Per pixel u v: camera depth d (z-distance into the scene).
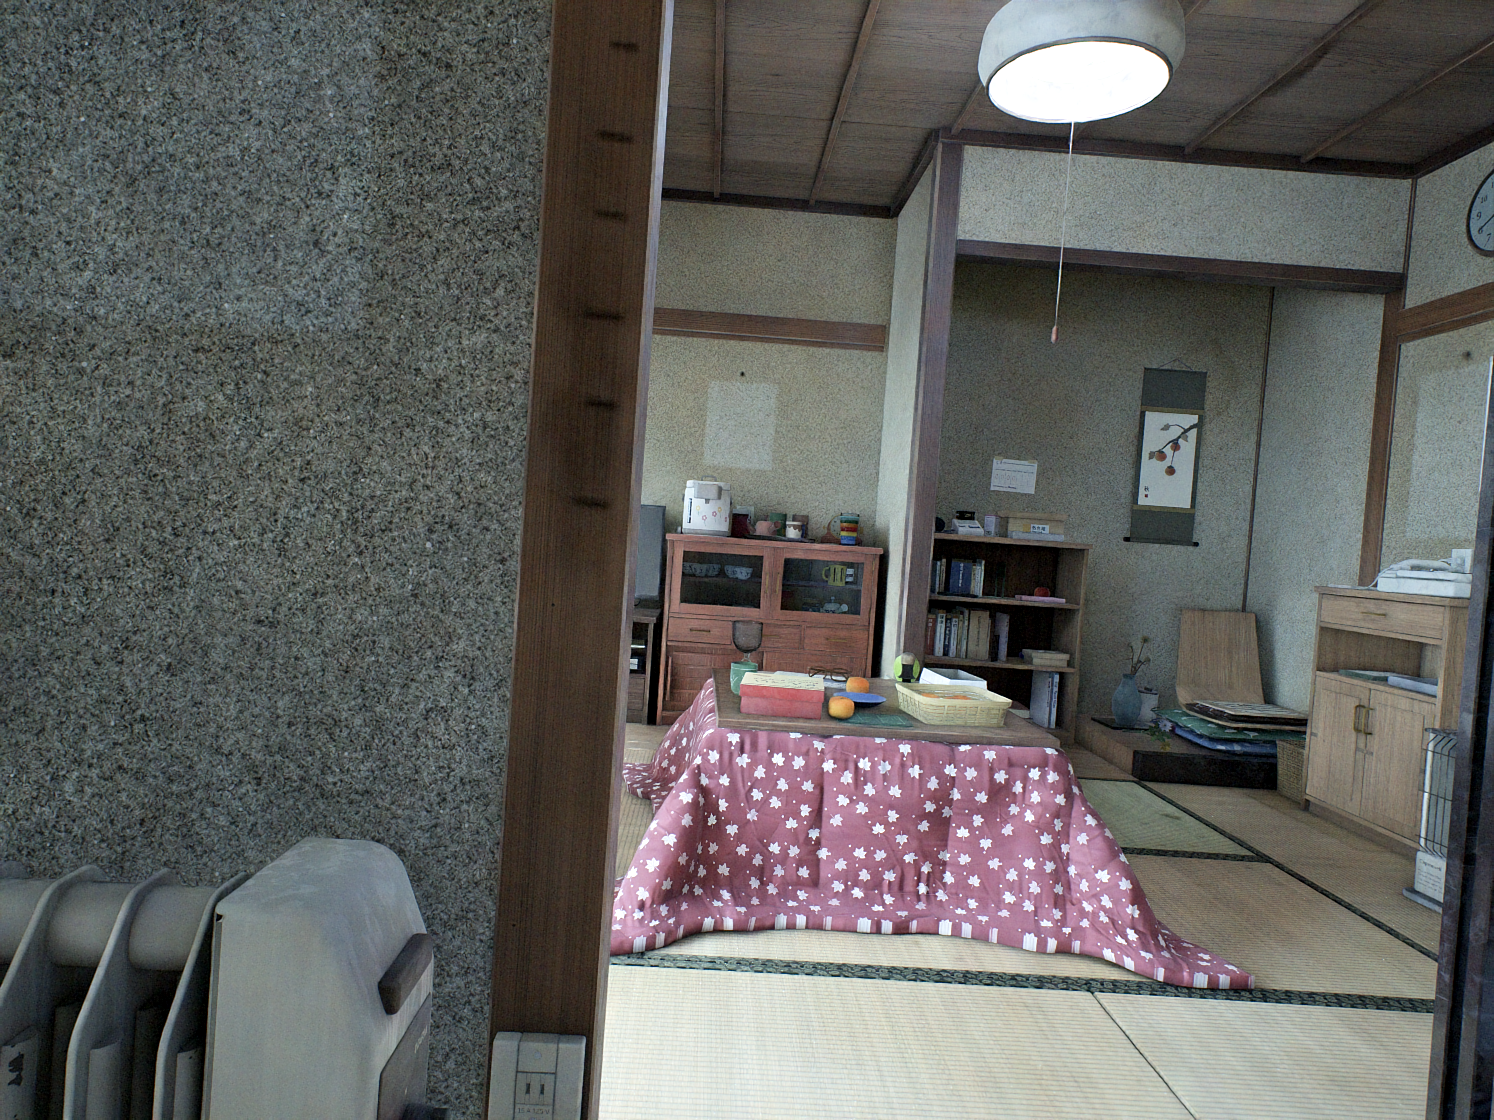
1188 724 4.008
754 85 3.353
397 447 0.882
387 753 0.891
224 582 0.881
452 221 0.878
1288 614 4.262
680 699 4.111
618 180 0.869
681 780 2.123
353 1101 0.524
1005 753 2.202
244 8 0.866
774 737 2.184
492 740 0.894
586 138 0.867
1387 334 3.745
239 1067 0.522
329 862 0.592
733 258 4.474
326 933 0.523
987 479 4.547
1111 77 2.499
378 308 0.878
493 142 0.877
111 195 0.867
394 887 0.612
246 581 0.882
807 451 4.514
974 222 3.628
